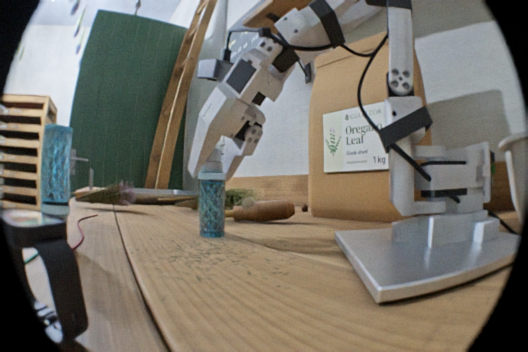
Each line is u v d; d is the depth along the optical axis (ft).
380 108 1.180
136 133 4.863
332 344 0.240
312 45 0.774
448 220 0.488
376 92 1.218
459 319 0.202
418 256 0.443
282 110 2.852
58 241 0.166
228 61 0.937
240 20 3.765
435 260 0.391
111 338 0.199
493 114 1.018
